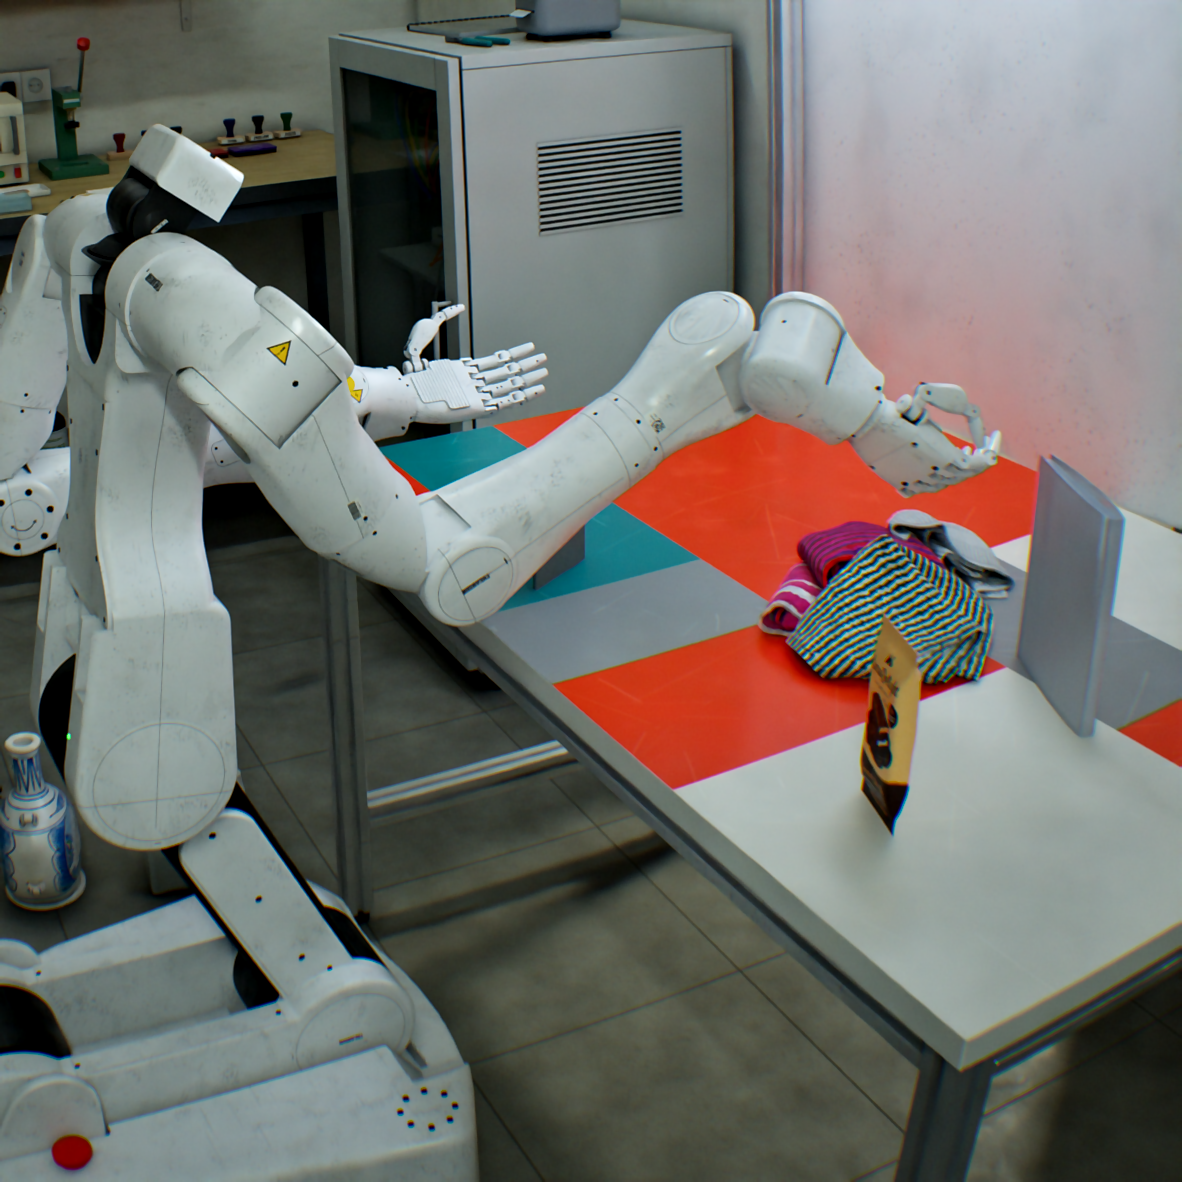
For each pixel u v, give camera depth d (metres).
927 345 2.077
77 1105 1.379
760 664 1.491
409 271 3.094
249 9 4.117
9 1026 1.454
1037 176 1.830
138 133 4.090
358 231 3.288
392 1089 1.447
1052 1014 0.958
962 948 1.021
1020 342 1.899
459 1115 1.401
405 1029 1.539
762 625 1.553
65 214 1.487
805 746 1.332
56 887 2.336
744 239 2.908
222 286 1.166
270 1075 1.488
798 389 1.261
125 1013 1.602
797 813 1.230
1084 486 1.316
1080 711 1.272
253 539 3.811
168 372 1.297
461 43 2.847
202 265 1.200
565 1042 1.979
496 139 2.702
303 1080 1.470
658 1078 1.882
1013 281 1.903
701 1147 1.741
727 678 1.471
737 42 2.835
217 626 1.356
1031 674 1.390
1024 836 1.144
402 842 2.509
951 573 1.529
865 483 1.911
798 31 2.243
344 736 2.207
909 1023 0.985
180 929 1.741
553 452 1.302
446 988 2.123
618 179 2.796
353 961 1.536
